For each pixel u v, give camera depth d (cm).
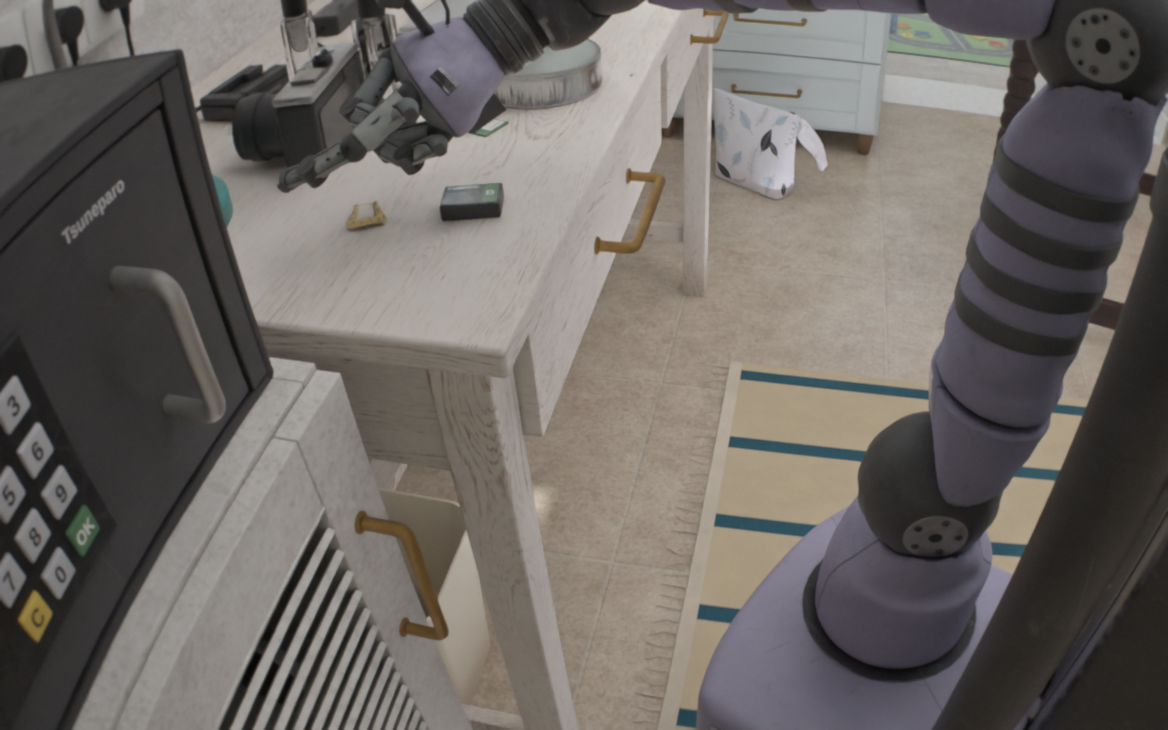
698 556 131.1
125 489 36.4
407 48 54.3
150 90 34.5
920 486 61.4
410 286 57.1
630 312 178.6
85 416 33.2
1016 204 48.0
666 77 101.4
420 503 106.1
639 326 175.1
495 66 55.7
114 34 73.9
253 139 67.9
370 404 61.2
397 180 68.5
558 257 61.5
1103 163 43.8
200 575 38.8
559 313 66.2
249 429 46.5
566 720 89.6
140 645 34.8
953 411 56.7
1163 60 39.7
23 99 34.7
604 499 140.6
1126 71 40.2
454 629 100.4
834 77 216.9
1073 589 39.3
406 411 61.0
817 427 152.3
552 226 62.6
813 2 49.6
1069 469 37.3
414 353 53.3
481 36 54.6
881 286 185.6
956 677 71.3
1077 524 37.2
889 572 66.2
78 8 60.3
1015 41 139.8
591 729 109.2
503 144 73.0
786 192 213.6
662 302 181.2
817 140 201.7
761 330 174.0
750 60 218.1
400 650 62.8
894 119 251.9
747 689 71.3
